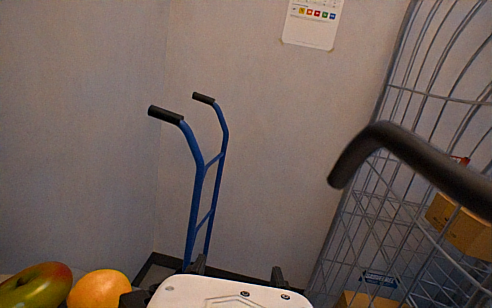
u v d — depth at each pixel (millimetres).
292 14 1010
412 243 1270
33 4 512
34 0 513
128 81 898
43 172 606
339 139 1150
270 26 1038
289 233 1357
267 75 1104
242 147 1233
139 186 1172
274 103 1139
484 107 1018
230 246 1446
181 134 1259
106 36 724
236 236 1417
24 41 503
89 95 716
